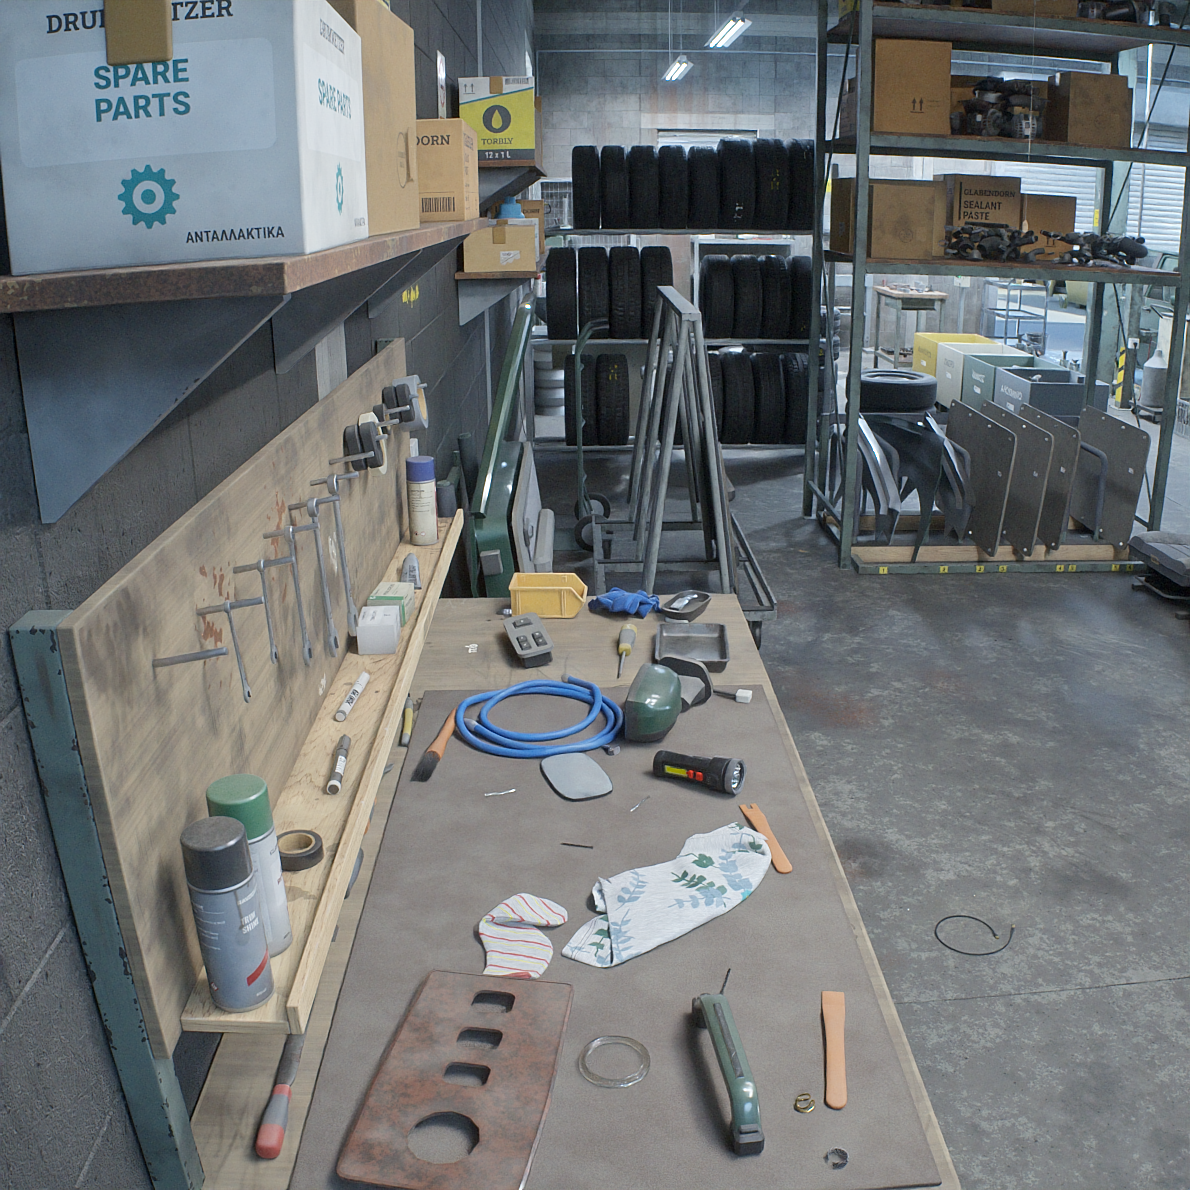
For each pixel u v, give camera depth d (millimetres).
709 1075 1202
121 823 878
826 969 1373
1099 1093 2216
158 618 978
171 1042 955
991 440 5483
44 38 690
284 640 1420
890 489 5372
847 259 5918
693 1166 1077
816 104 5637
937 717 3966
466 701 2061
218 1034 1259
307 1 748
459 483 3786
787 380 7329
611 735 1966
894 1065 1206
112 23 688
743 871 1554
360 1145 1076
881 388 7439
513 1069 1186
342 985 1348
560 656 2347
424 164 1897
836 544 5923
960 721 3932
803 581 5366
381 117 1170
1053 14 4674
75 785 847
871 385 7471
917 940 2762
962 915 2844
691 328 13530
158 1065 958
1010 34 5180
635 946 1406
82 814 857
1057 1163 2044
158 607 979
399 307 2754
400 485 2390
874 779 3554
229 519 1194
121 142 719
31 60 694
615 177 6804
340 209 918
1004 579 5380
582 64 12406
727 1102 1162
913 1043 2405
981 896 2930
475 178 2214
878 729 3886
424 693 2163
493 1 5870
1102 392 7489
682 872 1558
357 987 1344
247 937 971
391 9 2543
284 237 756
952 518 5604
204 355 821
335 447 1740
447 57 3731
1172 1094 2192
